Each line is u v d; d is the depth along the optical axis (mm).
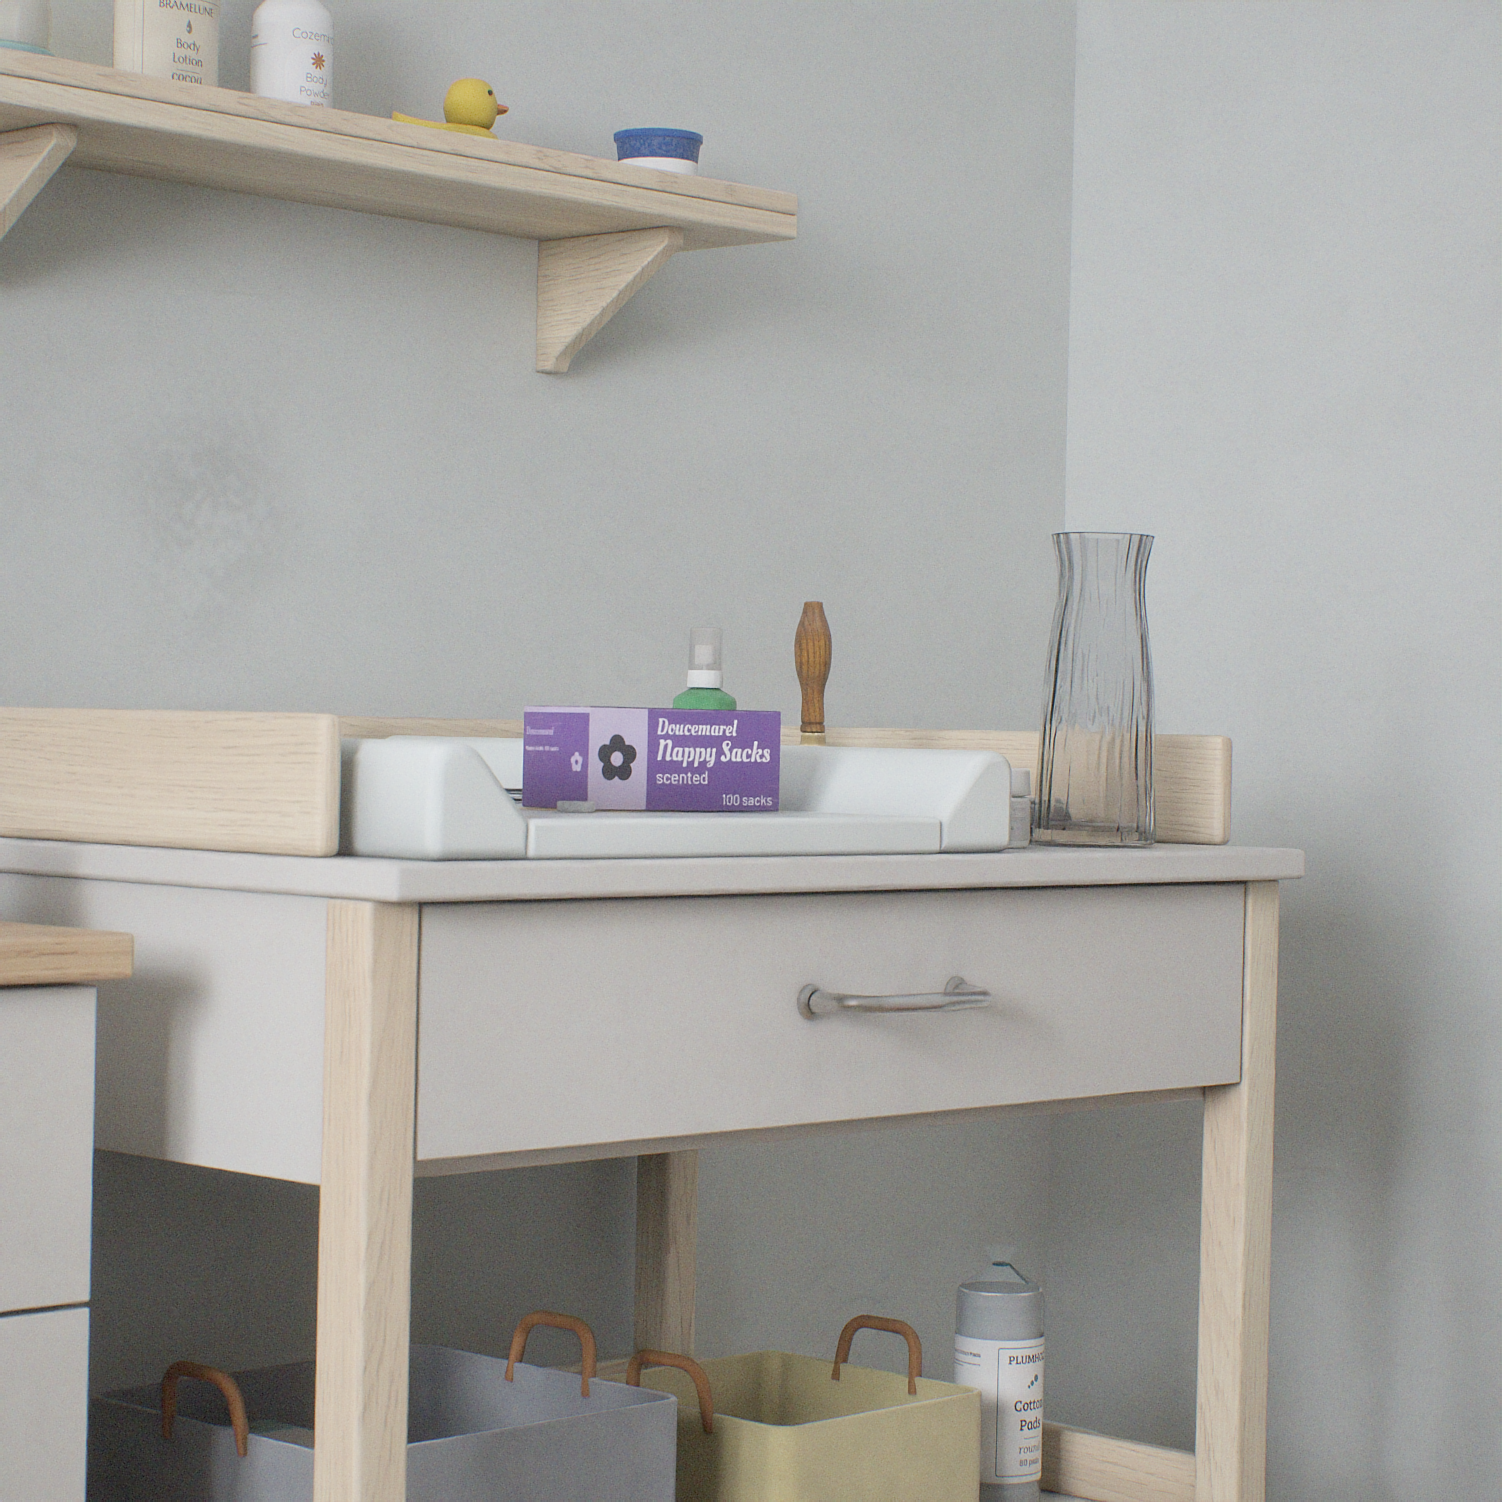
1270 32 3005
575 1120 1904
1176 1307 3058
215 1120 1887
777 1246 2899
